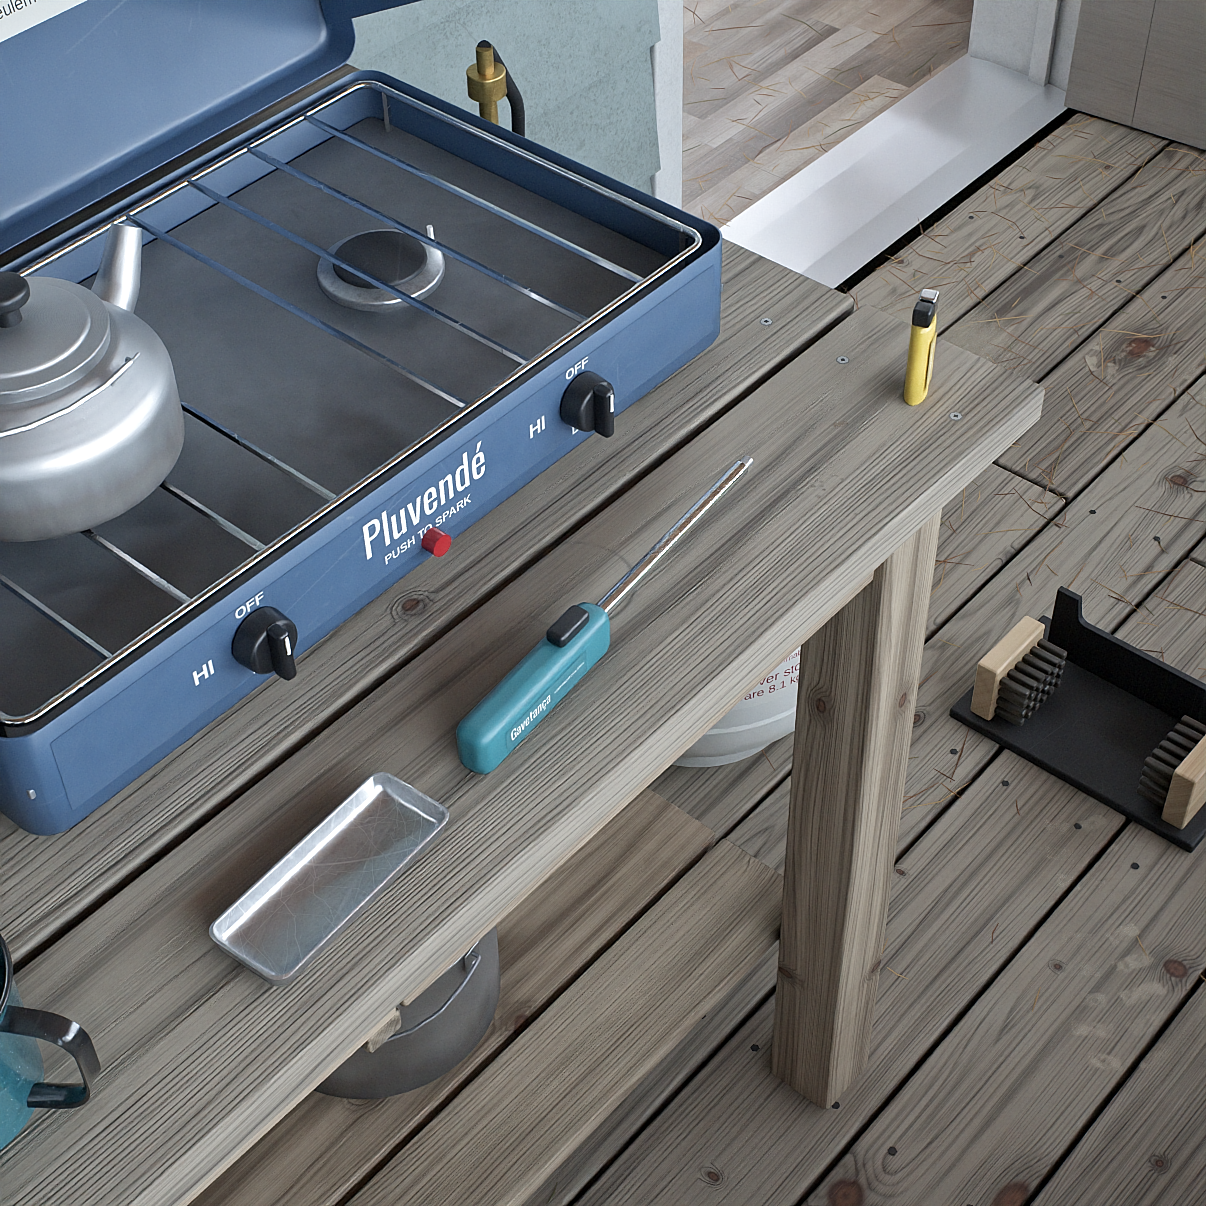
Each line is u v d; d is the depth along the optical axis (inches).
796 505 45.07
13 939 37.03
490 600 43.12
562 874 65.32
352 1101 59.48
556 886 64.98
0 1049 32.64
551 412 44.58
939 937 72.73
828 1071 65.96
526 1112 59.09
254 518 42.47
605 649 41.52
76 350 39.25
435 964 37.39
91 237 47.81
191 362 46.37
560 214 50.36
